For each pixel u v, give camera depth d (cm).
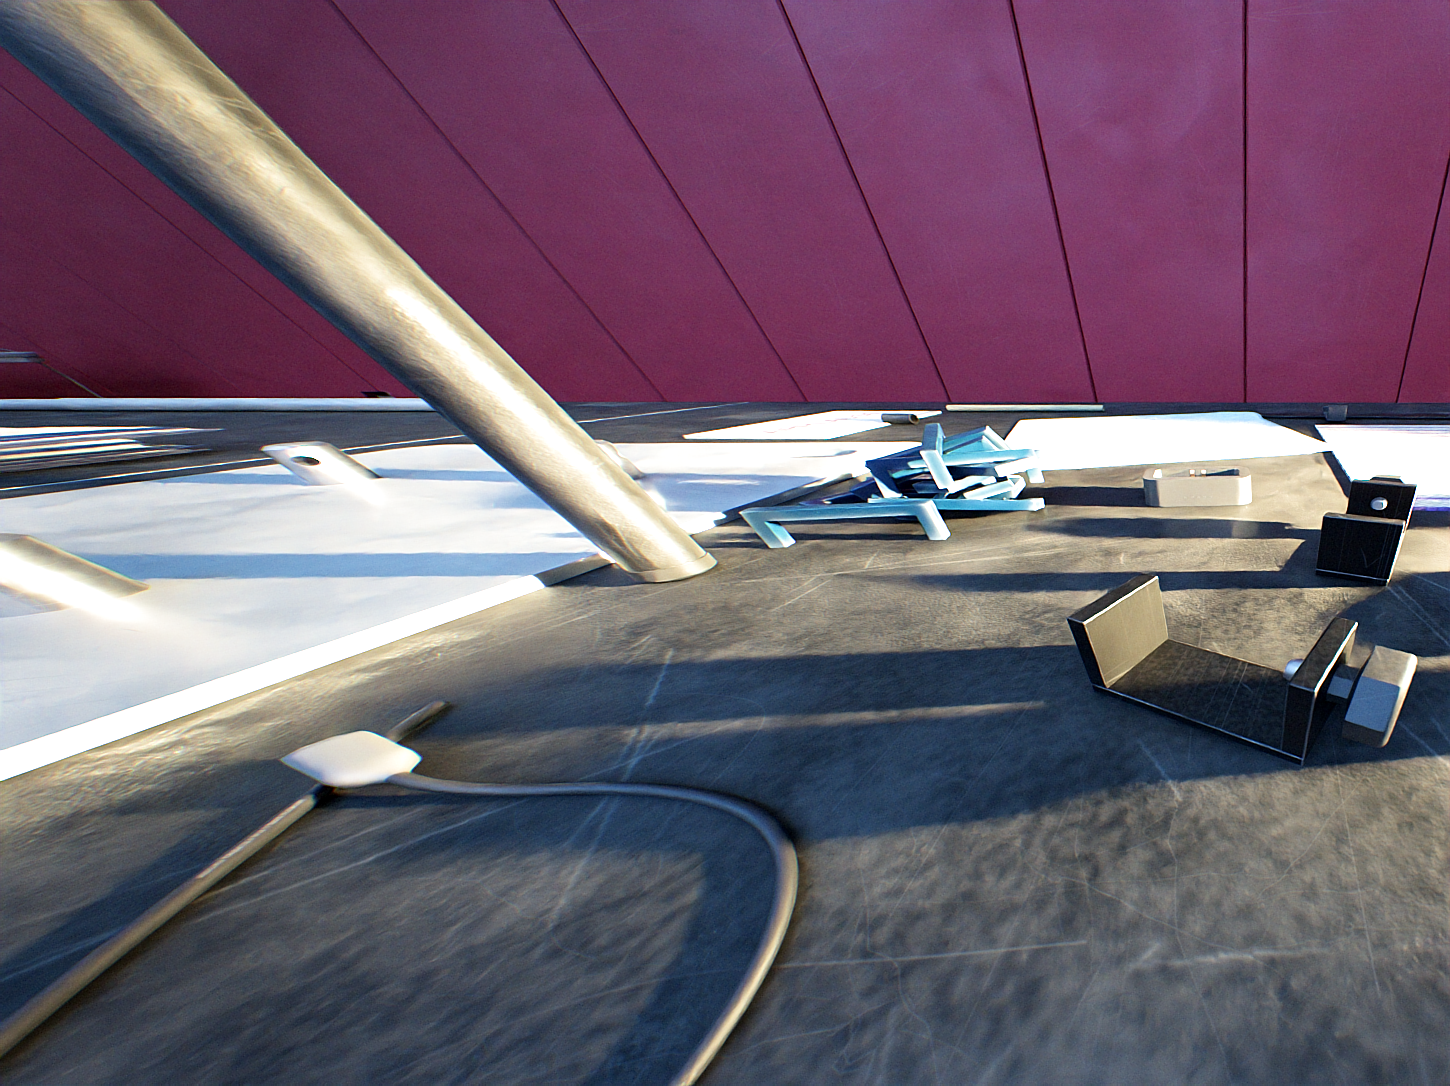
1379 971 9.8
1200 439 63.1
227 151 14.3
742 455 51.8
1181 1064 8.6
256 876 11.6
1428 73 129.7
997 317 174.4
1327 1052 8.7
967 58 130.4
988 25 126.2
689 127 141.7
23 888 11.4
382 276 16.8
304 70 135.9
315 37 131.4
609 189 152.3
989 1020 9.1
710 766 14.6
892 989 9.6
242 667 18.0
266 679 18.2
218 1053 8.7
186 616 21.3
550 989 9.6
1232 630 21.5
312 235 15.7
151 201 158.1
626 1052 8.7
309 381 199.0
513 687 18.0
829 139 142.5
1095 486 43.1
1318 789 13.8
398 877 11.6
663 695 17.6
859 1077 8.4
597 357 188.7
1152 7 123.2
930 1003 9.4
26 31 12.3
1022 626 21.8
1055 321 174.7
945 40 128.2
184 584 24.2
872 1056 8.7
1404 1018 9.1
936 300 171.2
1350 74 130.3
